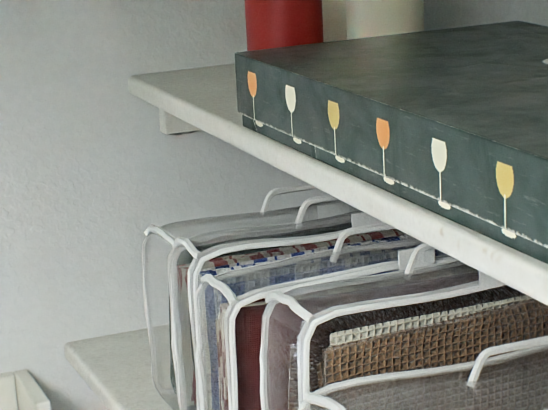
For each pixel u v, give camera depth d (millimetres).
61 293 1501
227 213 1552
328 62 1121
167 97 1367
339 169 1042
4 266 1471
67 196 1480
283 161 1119
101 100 1472
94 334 1524
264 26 1310
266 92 1140
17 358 1498
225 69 1483
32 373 1508
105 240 1506
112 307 1526
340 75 1064
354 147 1007
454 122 887
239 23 1510
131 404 1344
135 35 1470
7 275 1474
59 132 1462
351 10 1309
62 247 1490
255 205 1563
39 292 1491
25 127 1448
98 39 1457
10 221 1463
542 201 795
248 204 1559
